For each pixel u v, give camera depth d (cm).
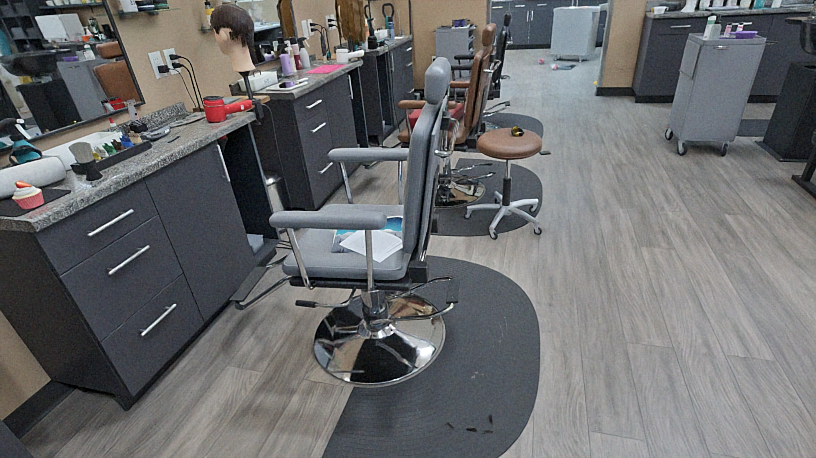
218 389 170.1
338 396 163.4
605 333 182.2
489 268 226.9
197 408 162.9
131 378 155.7
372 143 418.0
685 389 155.9
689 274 212.5
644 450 137.4
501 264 230.3
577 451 138.6
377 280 148.2
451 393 160.4
